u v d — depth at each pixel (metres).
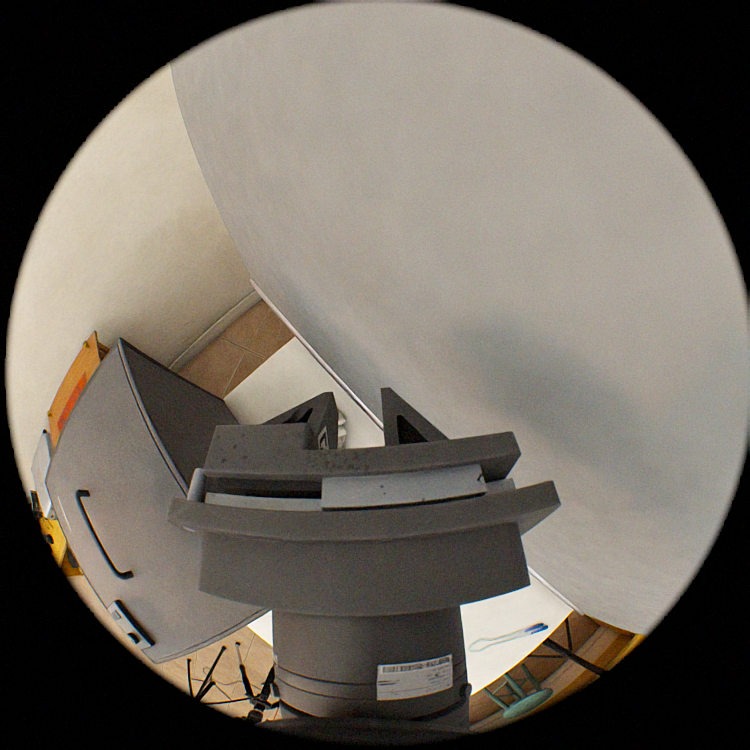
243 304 1.373
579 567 0.219
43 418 0.498
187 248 0.853
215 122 0.153
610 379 0.078
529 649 0.404
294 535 0.054
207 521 0.054
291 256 0.269
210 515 0.055
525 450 0.167
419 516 0.057
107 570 0.148
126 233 0.564
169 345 1.128
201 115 0.156
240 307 1.371
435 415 0.265
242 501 0.067
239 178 0.218
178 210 0.690
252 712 0.245
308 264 0.247
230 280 1.185
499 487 0.068
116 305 0.714
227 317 1.343
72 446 0.195
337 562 0.052
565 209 0.055
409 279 0.144
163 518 0.195
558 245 0.066
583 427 0.106
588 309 0.071
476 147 0.061
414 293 0.150
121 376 0.235
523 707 0.359
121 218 0.504
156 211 0.614
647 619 0.104
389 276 0.157
